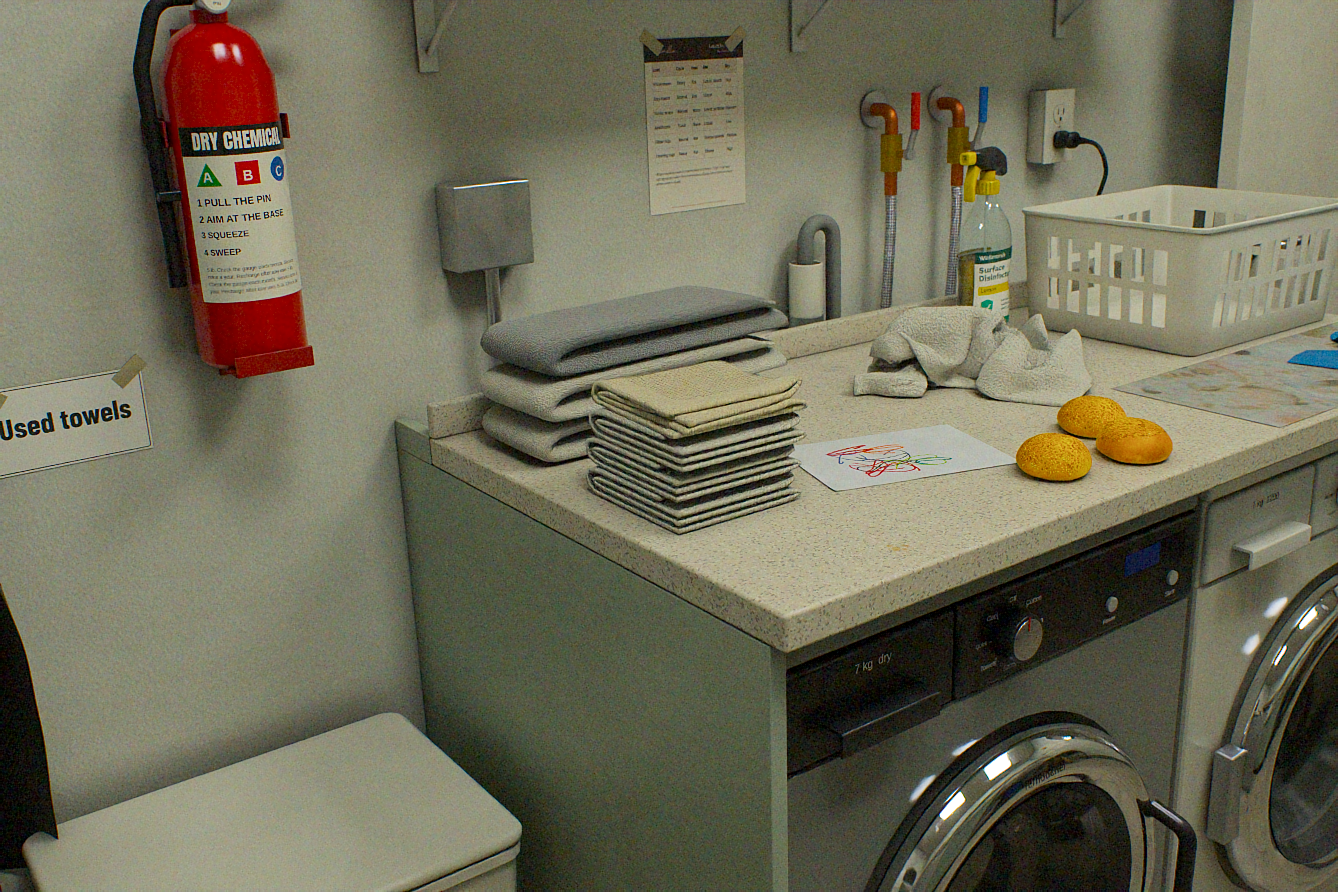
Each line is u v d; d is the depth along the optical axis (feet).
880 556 3.657
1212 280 5.515
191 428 4.670
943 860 3.991
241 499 4.839
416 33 4.811
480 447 4.743
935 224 6.678
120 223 4.373
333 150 4.744
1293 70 7.188
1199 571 4.800
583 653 4.242
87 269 4.345
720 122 5.731
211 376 4.670
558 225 5.371
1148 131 7.542
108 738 4.749
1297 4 7.065
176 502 4.699
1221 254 5.499
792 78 5.916
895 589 3.540
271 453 4.867
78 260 4.323
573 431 4.518
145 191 4.397
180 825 4.565
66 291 4.322
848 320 5.964
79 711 4.664
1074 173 7.237
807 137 6.047
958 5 6.423
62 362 4.365
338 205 4.802
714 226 5.846
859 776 3.890
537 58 5.142
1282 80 7.141
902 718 3.790
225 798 4.718
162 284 4.498
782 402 3.982
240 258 4.238
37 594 4.488
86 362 4.410
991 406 5.013
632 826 4.216
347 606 5.198
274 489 4.906
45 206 4.227
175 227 4.245
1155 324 6.180
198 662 4.885
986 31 6.579
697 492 3.868
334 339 4.911
